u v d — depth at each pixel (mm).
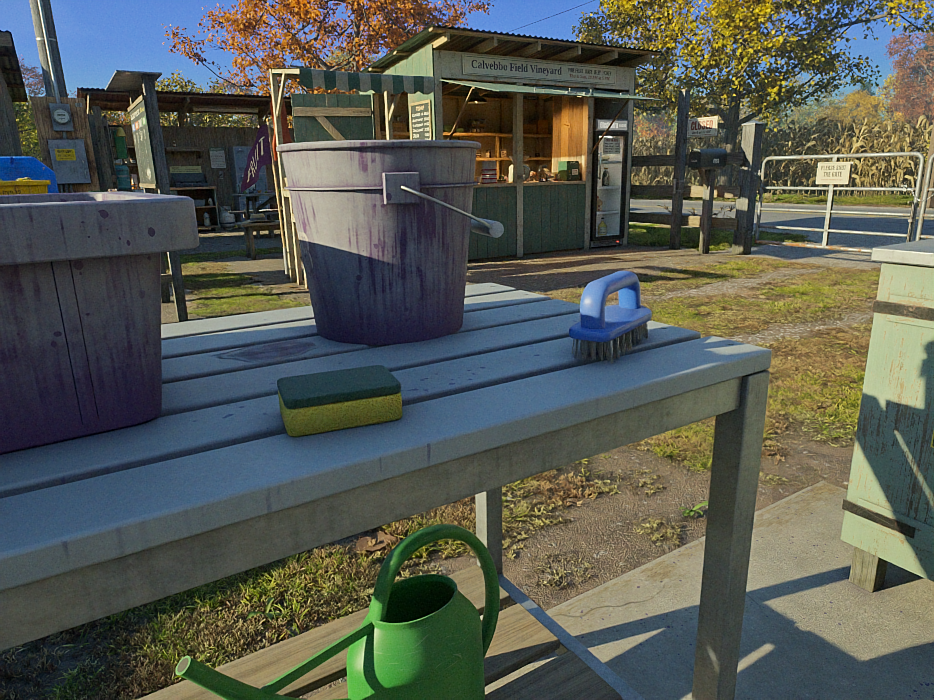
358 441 496
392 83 5665
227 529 431
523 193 7817
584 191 8328
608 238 8665
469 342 776
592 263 7311
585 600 1596
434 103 6921
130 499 413
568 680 1012
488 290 1113
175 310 5198
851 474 1557
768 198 20442
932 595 1588
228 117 18537
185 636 1495
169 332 858
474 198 7461
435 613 867
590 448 606
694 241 8620
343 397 511
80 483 437
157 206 478
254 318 932
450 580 937
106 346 501
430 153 715
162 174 4514
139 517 393
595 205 8413
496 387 613
